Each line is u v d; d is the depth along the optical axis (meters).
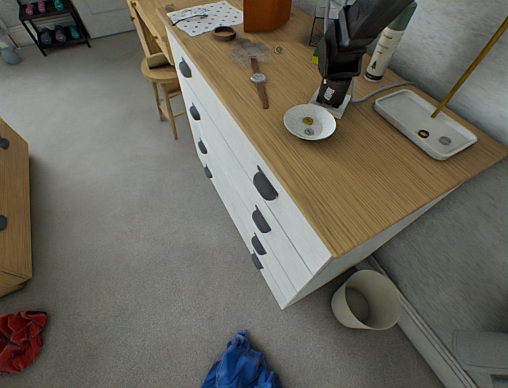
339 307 0.999
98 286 1.142
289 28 0.774
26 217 1.243
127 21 2.512
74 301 1.102
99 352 0.997
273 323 1.078
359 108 0.553
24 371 0.951
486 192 0.582
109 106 1.882
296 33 0.755
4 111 1.816
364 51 0.435
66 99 1.916
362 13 0.353
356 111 0.547
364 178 0.440
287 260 0.656
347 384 0.962
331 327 1.075
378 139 0.498
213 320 1.078
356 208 0.404
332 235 0.375
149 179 1.501
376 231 0.381
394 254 0.957
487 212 0.597
